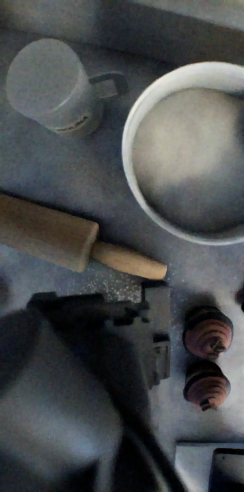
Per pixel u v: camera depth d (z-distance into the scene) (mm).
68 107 187
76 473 59
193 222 217
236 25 161
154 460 79
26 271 324
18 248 264
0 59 269
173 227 204
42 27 238
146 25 191
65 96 175
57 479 55
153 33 199
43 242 248
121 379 129
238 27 162
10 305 341
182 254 288
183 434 348
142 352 173
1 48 265
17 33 259
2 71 272
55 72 172
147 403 125
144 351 173
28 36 257
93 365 138
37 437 53
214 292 291
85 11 195
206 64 158
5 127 287
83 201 293
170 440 355
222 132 195
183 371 321
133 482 77
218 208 214
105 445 69
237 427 331
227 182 206
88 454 63
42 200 300
